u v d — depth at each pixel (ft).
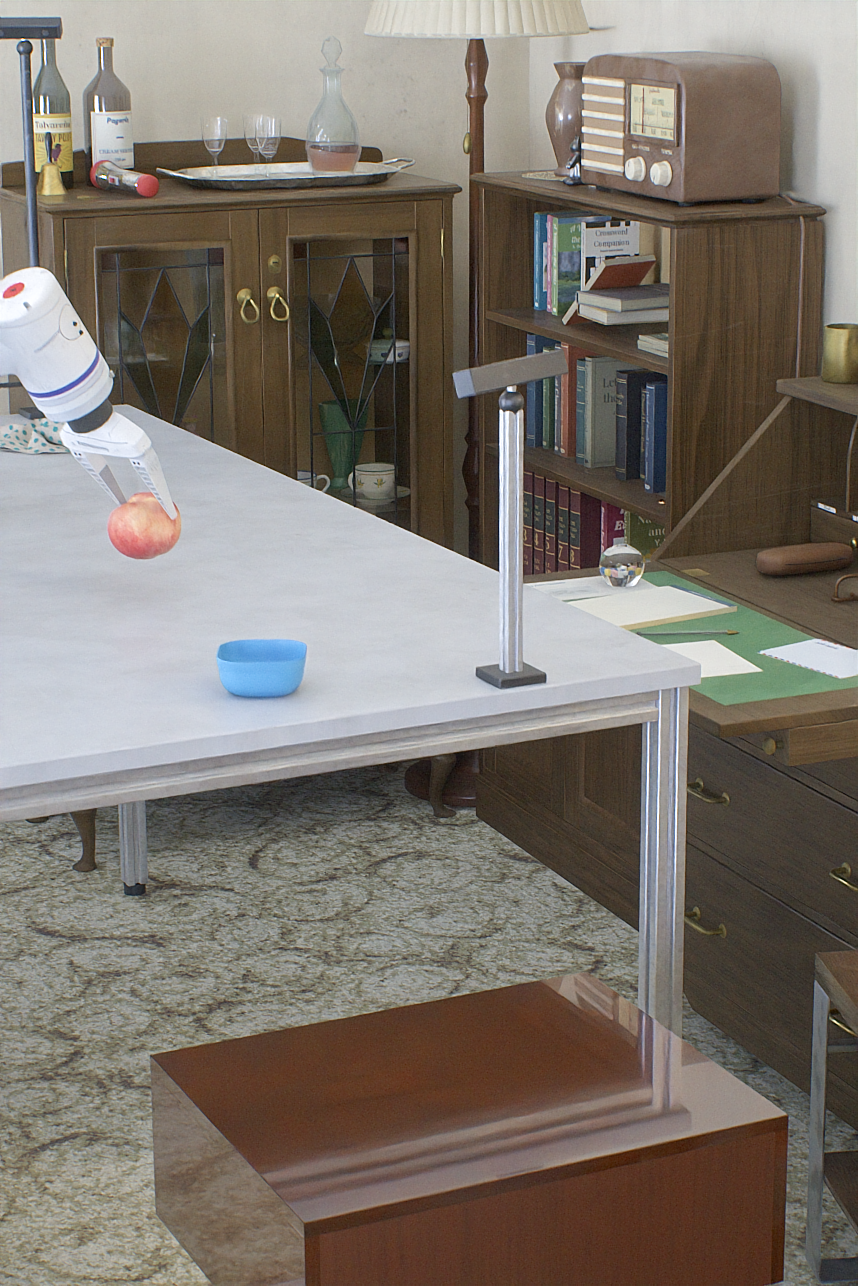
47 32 14.552
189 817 17.458
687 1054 8.973
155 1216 12.118
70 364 10.540
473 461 17.365
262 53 17.019
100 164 16.078
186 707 9.577
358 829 17.210
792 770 12.614
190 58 16.839
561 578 13.268
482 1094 8.680
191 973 14.891
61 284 15.568
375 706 9.575
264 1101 8.638
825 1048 11.175
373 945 15.278
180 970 14.934
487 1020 9.258
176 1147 8.856
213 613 10.858
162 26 16.719
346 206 16.158
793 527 13.917
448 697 9.679
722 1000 13.504
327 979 14.796
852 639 12.121
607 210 14.812
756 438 13.711
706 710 11.070
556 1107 8.582
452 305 16.595
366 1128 8.442
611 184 15.078
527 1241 8.200
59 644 10.412
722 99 14.309
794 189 14.905
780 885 12.824
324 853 16.775
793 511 13.894
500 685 9.764
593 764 15.829
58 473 13.590
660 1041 9.078
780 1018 12.966
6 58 16.377
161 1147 9.005
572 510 15.981
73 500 12.963
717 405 14.532
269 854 16.763
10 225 16.312
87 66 16.589
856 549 13.563
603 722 10.000
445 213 16.431
